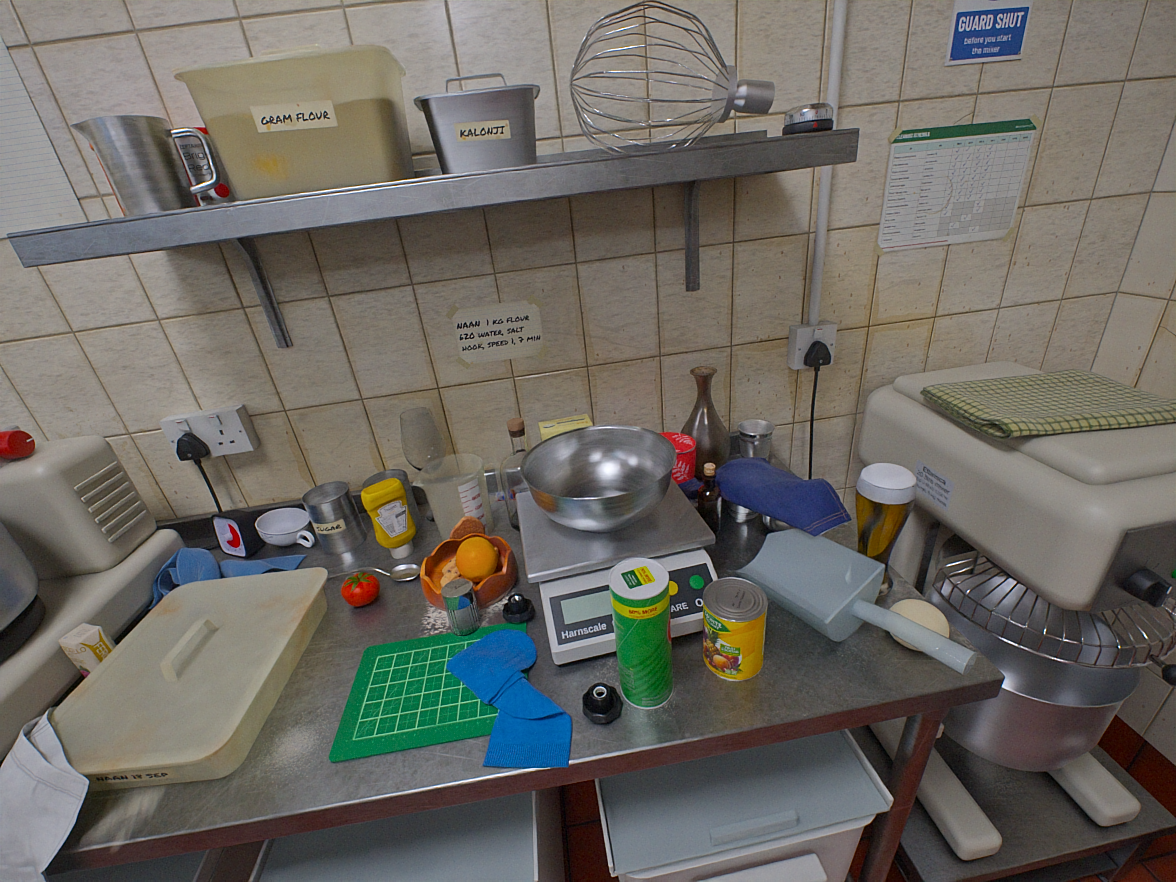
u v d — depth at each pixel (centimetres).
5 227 80.4
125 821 54.6
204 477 98.3
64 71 73.2
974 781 106.0
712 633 61.0
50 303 86.3
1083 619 97.6
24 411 93.6
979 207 98.6
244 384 96.5
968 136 92.5
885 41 84.5
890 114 89.6
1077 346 115.7
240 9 72.8
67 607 74.5
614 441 88.0
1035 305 109.7
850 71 85.9
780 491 78.9
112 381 93.3
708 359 106.0
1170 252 100.1
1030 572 72.9
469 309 95.5
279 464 104.6
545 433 95.2
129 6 71.0
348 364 97.4
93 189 80.0
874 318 106.5
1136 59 90.2
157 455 100.5
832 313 104.9
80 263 84.3
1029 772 106.2
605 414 108.7
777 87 85.6
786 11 81.0
